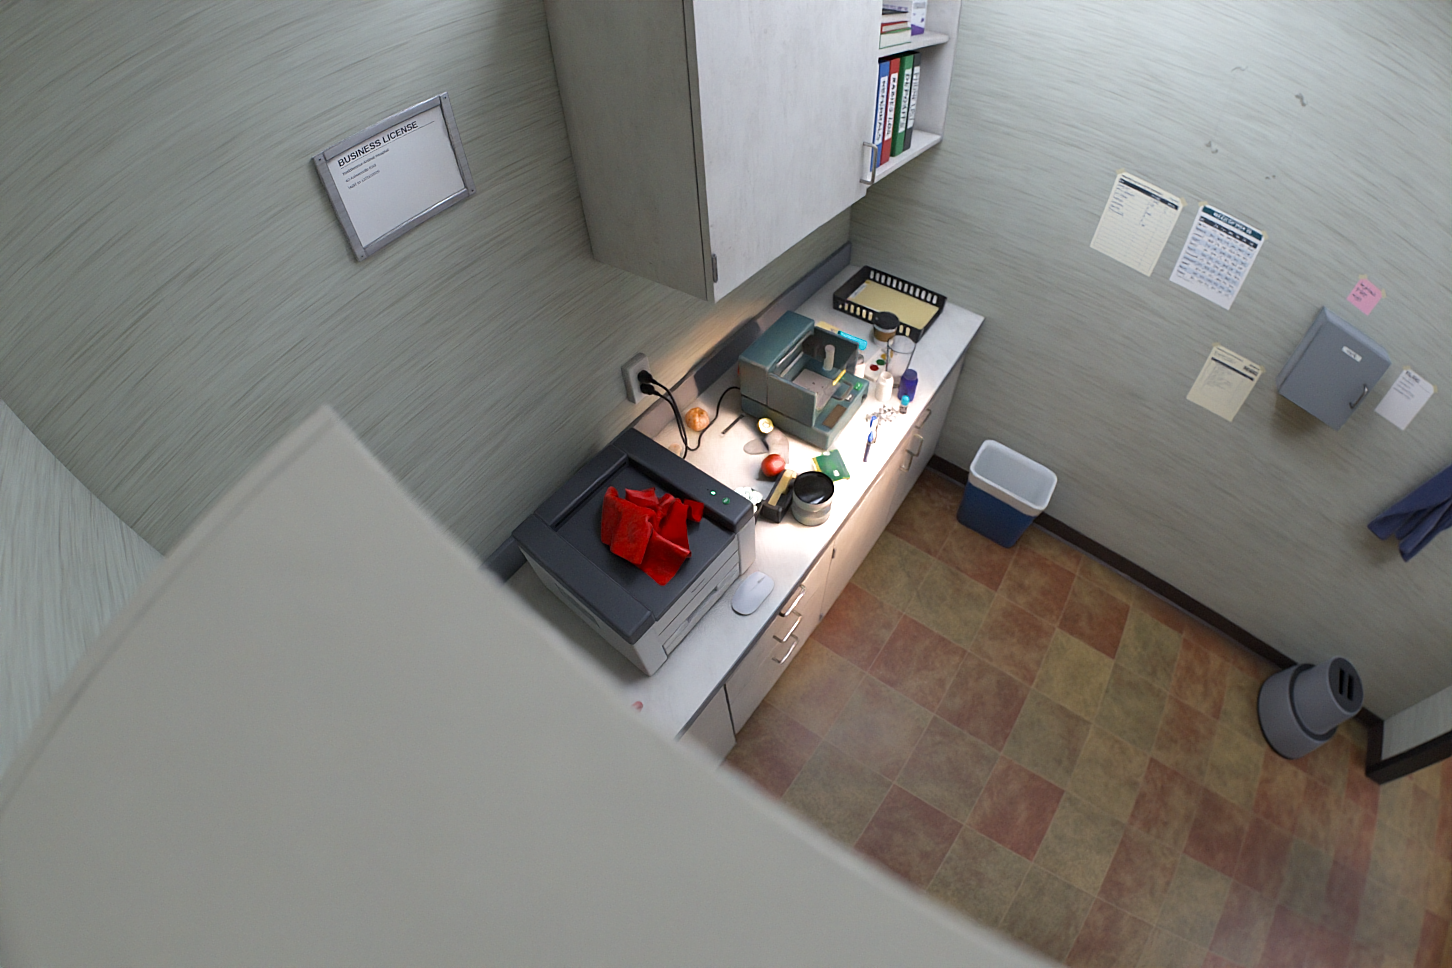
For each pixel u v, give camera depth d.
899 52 1.207
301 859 0.118
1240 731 1.775
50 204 0.277
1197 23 0.851
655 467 1.239
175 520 0.589
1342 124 0.746
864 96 1.036
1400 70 0.537
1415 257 0.776
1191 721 1.840
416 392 0.912
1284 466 1.449
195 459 0.592
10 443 0.292
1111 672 2.012
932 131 1.549
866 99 1.049
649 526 1.078
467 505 1.148
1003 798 1.764
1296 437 1.361
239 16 0.361
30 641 0.213
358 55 0.523
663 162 0.821
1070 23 1.068
